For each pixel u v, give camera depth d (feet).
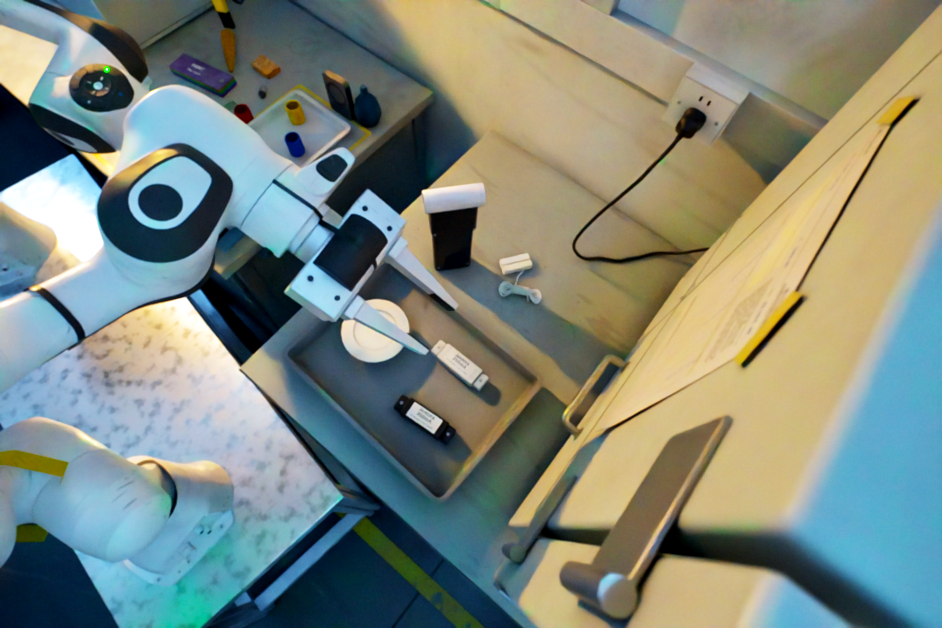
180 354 3.487
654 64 2.405
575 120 3.111
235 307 5.774
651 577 0.605
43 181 4.035
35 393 3.335
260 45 3.860
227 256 3.090
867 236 0.709
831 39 1.936
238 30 3.920
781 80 2.161
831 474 0.445
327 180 1.624
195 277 1.616
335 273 1.564
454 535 2.498
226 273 3.083
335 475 4.639
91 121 2.044
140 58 2.311
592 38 2.521
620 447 1.267
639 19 2.374
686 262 3.204
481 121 3.724
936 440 0.460
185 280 1.574
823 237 0.878
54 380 3.376
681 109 2.357
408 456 2.633
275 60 3.799
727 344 0.992
